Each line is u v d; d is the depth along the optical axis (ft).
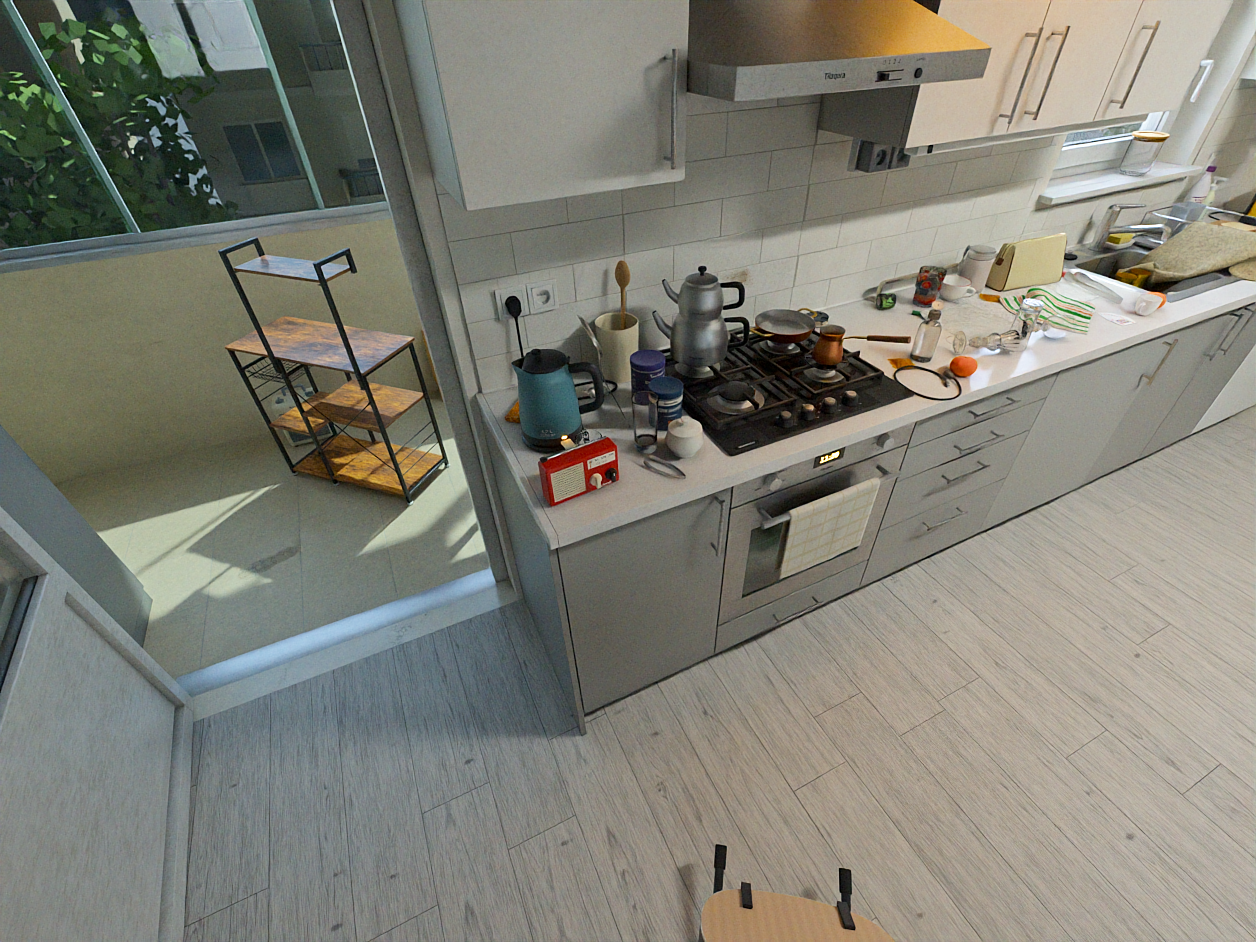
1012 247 6.515
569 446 4.450
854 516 5.296
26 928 3.379
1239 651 6.415
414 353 7.942
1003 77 4.531
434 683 6.298
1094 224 7.914
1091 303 6.321
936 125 4.511
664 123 3.592
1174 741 5.665
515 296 4.870
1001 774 5.458
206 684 6.323
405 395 8.373
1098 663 6.334
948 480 5.961
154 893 4.561
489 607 7.074
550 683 6.272
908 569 7.414
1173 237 7.516
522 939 4.567
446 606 7.098
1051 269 6.816
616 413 4.981
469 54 2.965
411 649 6.635
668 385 4.617
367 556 7.765
